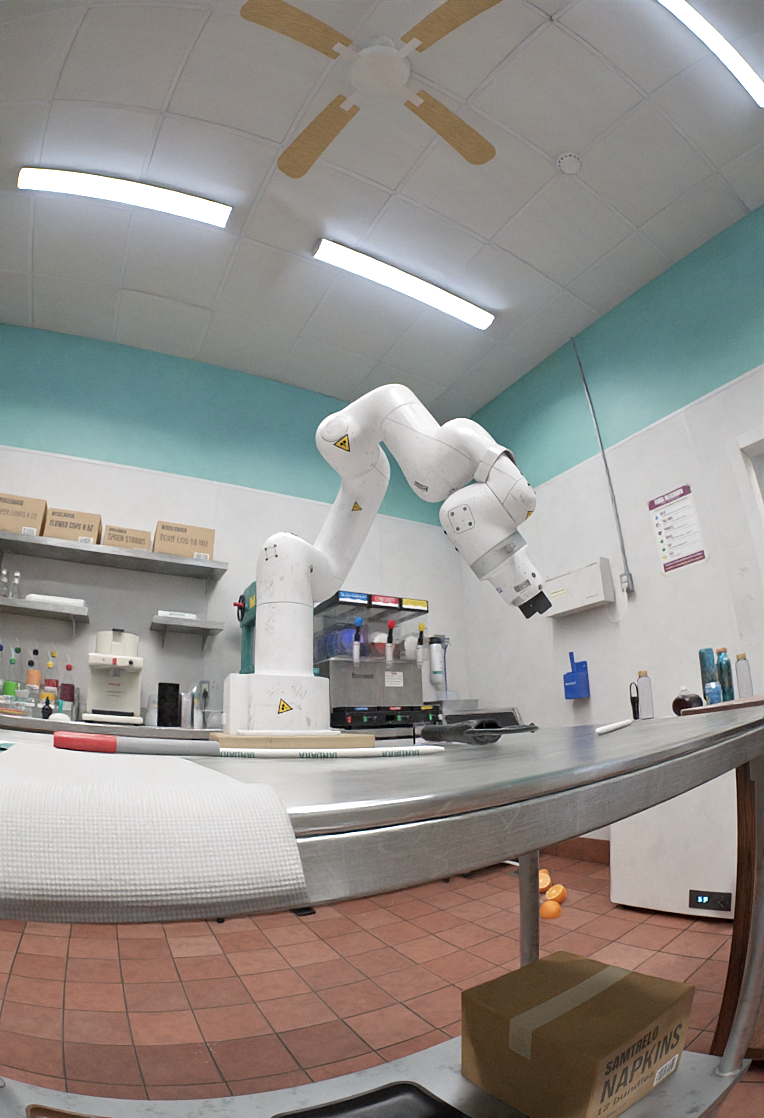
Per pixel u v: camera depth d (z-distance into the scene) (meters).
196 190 1.936
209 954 1.457
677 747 0.306
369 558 3.546
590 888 2.053
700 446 2.277
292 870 0.142
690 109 1.379
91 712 2.100
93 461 2.664
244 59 1.277
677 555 2.355
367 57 1.084
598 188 1.980
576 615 2.909
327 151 1.825
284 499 3.313
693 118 1.426
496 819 0.210
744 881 0.680
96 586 2.512
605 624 2.712
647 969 1.165
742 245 1.979
